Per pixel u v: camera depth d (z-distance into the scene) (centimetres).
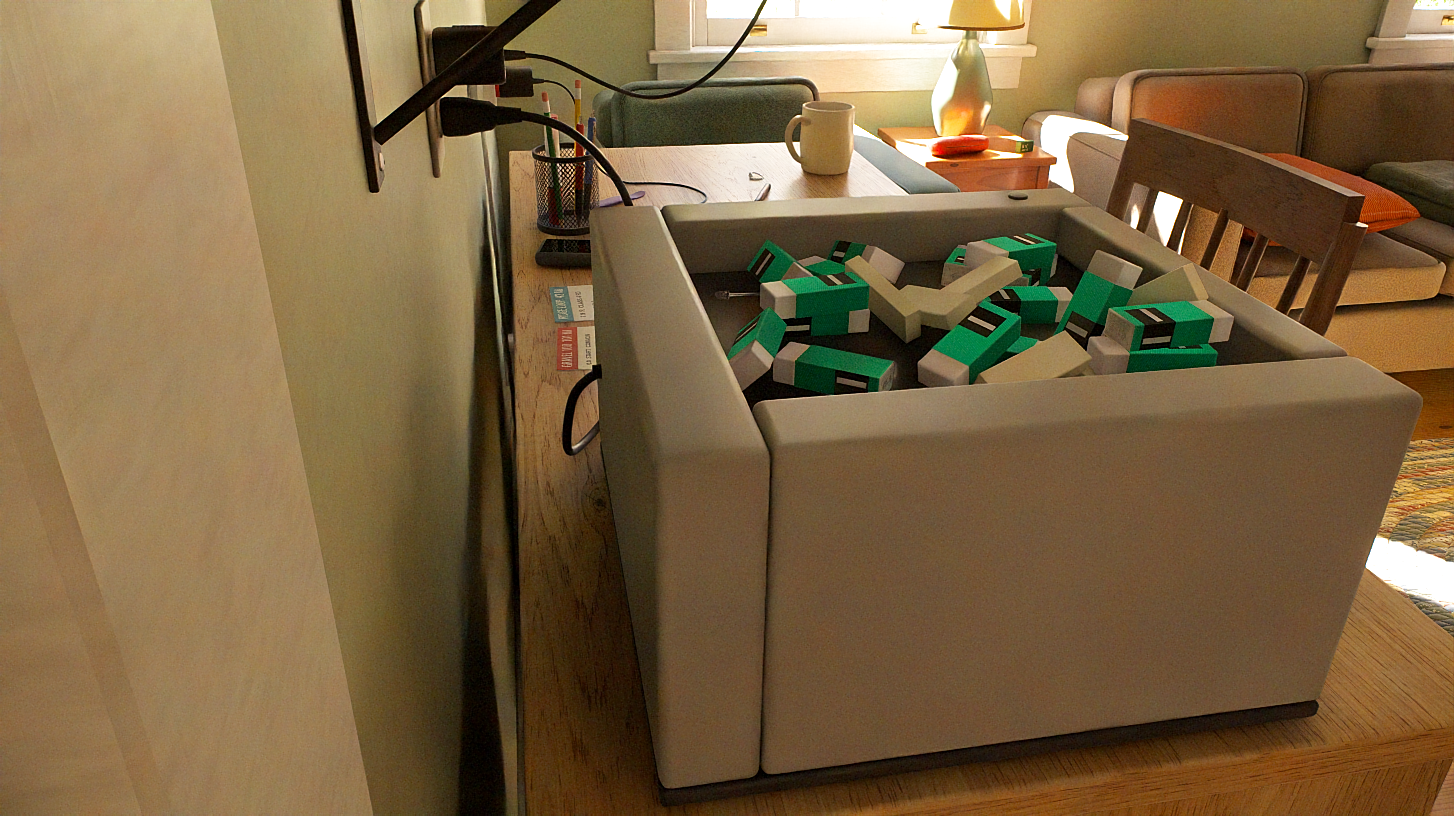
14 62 9.5
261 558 16.3
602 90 265.5
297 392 27.9
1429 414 255.6
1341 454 48.9
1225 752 55.5
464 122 74.8
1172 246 131.6
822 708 50.0
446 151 88.5
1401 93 268.6
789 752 50.9
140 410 11.9
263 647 16.0
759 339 55.2
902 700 50.8
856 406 46.6
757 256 69.4
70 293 10.3
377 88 48.3
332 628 21.0
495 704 97.0
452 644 62.7
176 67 14.0
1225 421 46.8
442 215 79.3
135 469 11.6
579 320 106.5
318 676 19.5
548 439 84.6
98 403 10.8
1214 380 49.5
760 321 57.4
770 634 47.6
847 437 44.1
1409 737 57.2
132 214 12.1
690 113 236.6
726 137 240.8
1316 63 299.5
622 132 237.0
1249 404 47.3
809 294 60.2
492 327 153.2
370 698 35.0
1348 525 51.1
